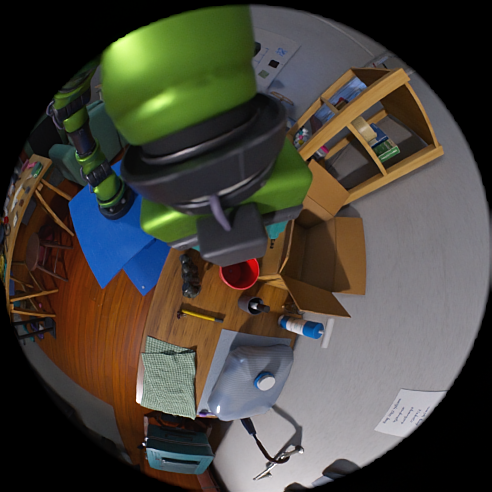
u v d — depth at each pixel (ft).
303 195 0.230
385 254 1.039
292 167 0.189
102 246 1.227
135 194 1.531
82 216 1.100
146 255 3.141
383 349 0.660
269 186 0.194
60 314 1.355
